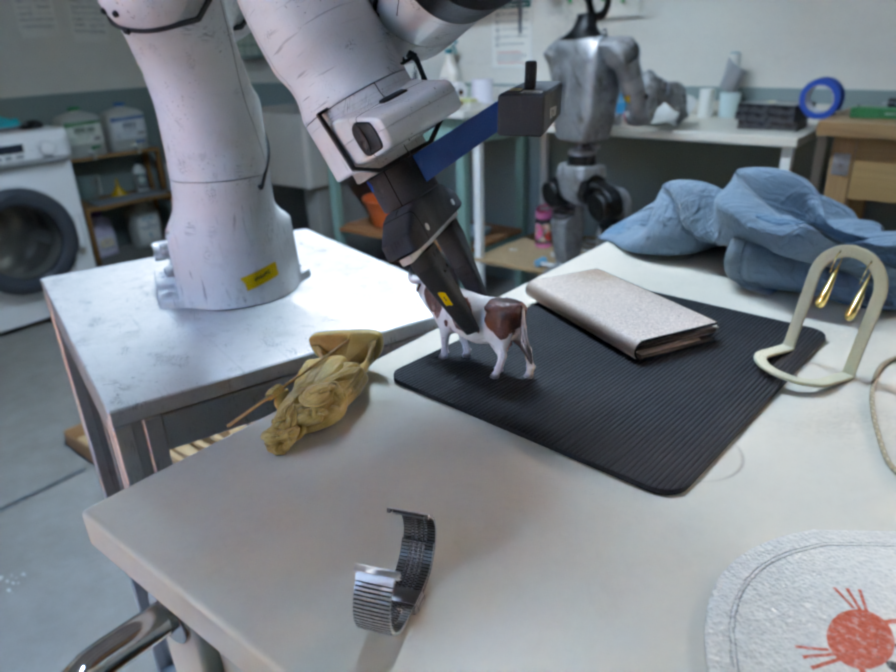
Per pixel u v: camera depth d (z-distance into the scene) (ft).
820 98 7.604
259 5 1.486
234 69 2.213
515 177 10.498
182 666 1.393
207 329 2.297
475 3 1.418
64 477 6.295
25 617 4.705
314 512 1.332
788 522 1.260
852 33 7.204
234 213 2.390
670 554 1.193
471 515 1.311
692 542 1.219
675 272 2.648
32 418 7.368
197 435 1.959
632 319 1.997
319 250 3.168
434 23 1.538
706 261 2.769
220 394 1.955
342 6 1.491
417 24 1.559
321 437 1.591
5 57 11.675
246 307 2.486
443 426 1.622
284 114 10.482
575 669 0.977
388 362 1.962
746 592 1.091
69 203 9.838
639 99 6.088
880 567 1.131
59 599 4.862
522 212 10.380
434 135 1.635
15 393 7.939
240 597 1.127
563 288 2.266
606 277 2.361
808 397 1.698
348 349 1.894
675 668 0.973
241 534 1.276
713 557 1.182
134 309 2.502
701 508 1.308
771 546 1.188
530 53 9.606
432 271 1.633
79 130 12.343
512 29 9.648
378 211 10.538
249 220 2.429
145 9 1.905
